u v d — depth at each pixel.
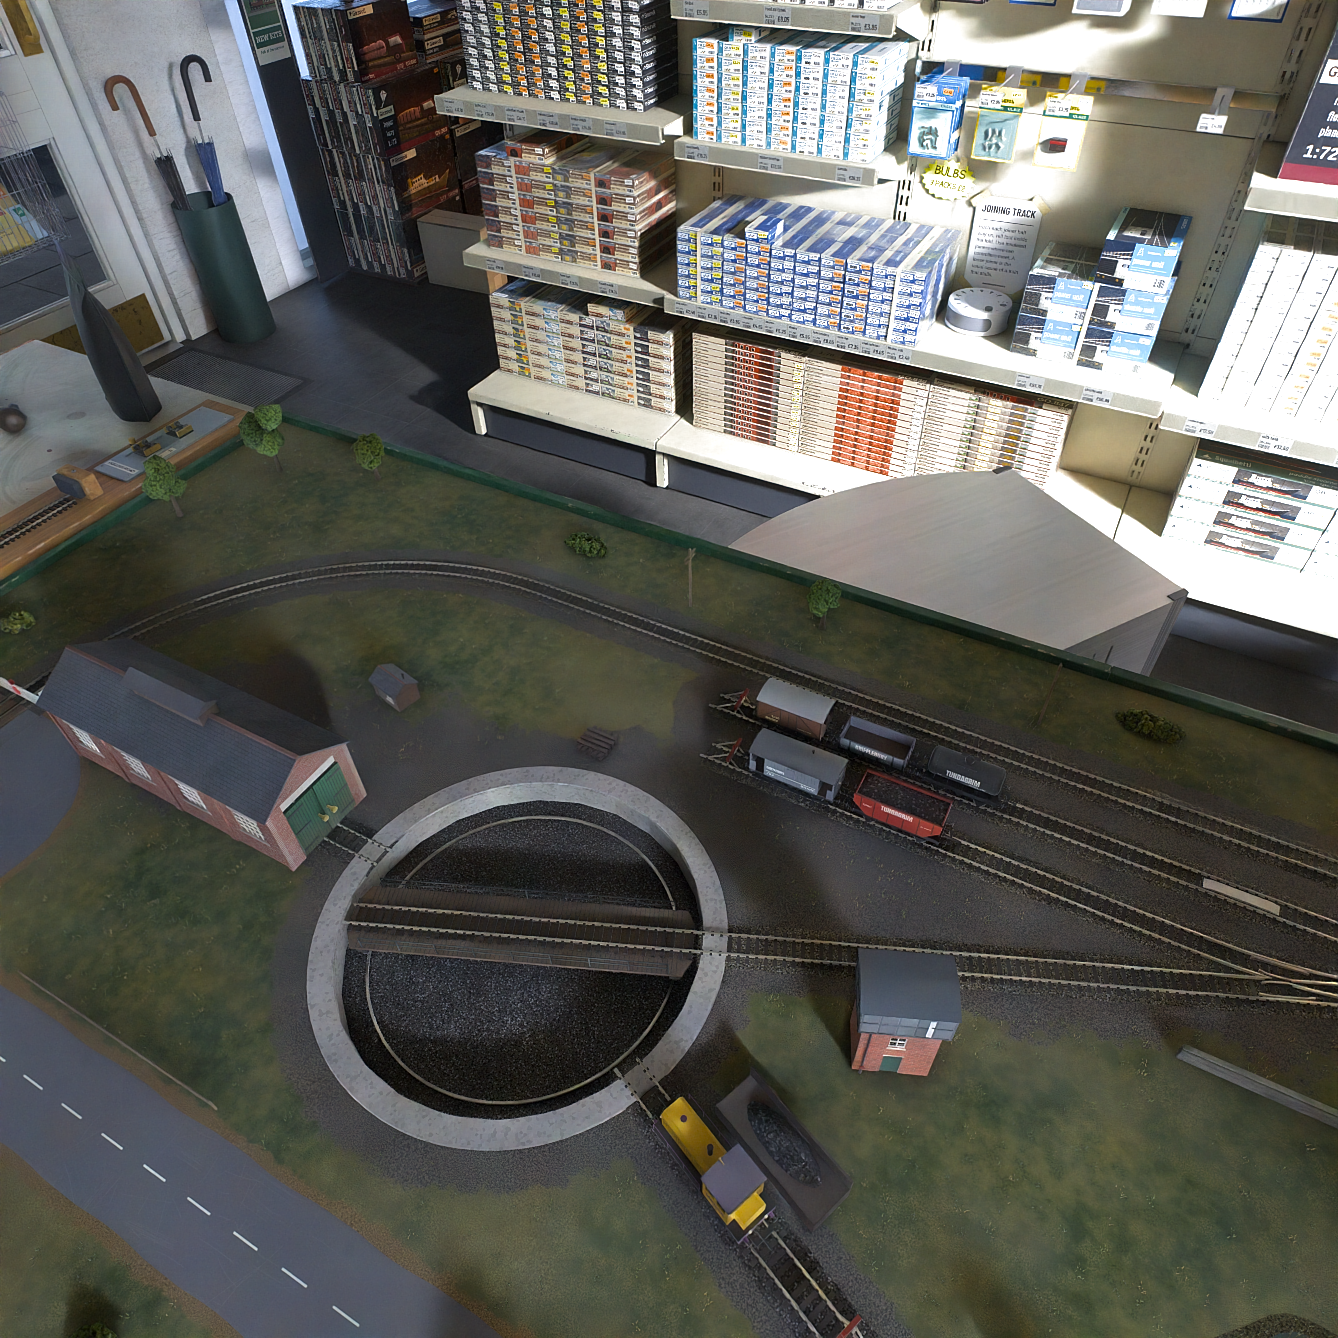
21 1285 0.613
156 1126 0.682
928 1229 0.627
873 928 0.786
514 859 0.873
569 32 2.158
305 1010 0.744
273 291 3.736
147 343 3.393
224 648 1.048
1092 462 2.409
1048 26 1.880
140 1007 0.749
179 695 0.820
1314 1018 0.724
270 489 1.274
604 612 1.077
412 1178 0.655
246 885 0.828
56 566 1.161
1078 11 1.744
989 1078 0.696
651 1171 0.656
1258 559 2.152
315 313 3.641
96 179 3.061
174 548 1.182
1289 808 0.865
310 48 3.351
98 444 1.367
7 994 0.758
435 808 0.882
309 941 0.787
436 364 3.319
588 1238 0.626
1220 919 0.786
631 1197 0.644
